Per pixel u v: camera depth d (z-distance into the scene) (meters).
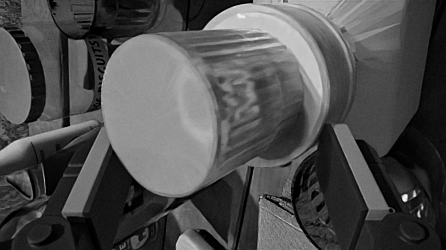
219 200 0.414
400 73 0.159
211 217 0.429
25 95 0.340
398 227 0.077
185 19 0.385
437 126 0.263
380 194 0.086
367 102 0.150
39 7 0.535
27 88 0.334
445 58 0.250
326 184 0.111
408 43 0.163
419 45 0.196
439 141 0.264
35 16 0.548
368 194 0.086
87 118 0.542
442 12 0.245
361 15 0.141
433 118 0.263
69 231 0.077
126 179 0.114
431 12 0.215
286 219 0.311
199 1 0.365
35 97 0.337
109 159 0.098
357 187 0.088
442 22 0.246
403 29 0.151
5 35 0.336
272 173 0.360
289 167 0.346
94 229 0.087
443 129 0.261
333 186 0.104
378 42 0.145
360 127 0.155
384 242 0.074
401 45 0.153
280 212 0.315
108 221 0.097
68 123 0.586
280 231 0.318
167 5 0.393
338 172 0.099
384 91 0.154
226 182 0.401
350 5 0.141
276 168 0.356
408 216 0.080
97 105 0.408
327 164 0.109
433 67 0.256
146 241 0.486
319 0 0.144
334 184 0.103
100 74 0.384
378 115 0.157
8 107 0.369
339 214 0.099
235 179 0.392
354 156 0.098
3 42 0.342
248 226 0.396
